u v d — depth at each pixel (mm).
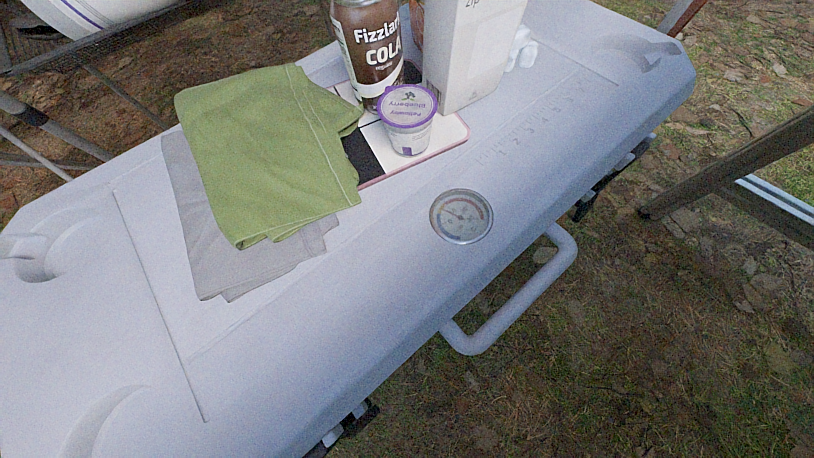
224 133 257
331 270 239
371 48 230
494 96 318
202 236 237
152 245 258
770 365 582
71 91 1095
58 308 237
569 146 282
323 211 247
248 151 248
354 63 246
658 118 312
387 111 237
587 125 293
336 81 343
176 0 374
